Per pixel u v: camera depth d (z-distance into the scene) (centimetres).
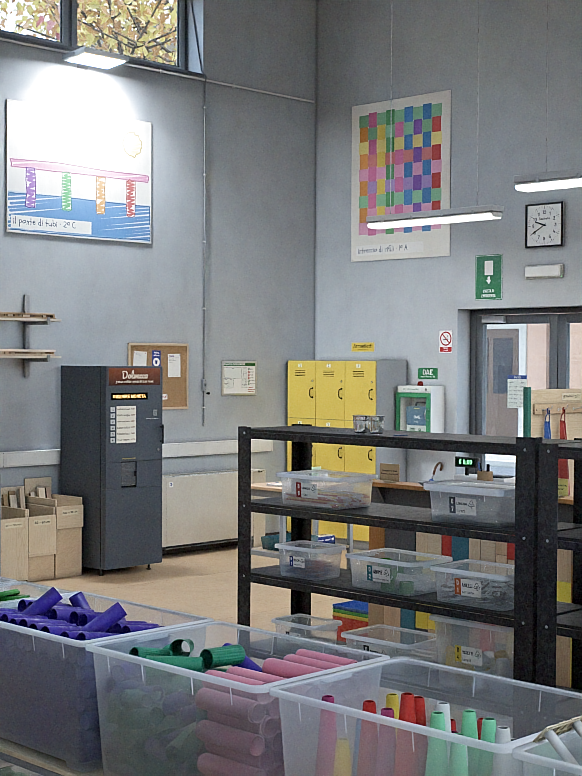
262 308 1306.0
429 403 1228.1
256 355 1301.6
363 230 1309.8
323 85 1345.7
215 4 1254.3
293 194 1332.9
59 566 1088.7
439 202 1243.4
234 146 1275.2
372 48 1299.4
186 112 1232.0
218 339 1266.0
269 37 1304.9
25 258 1111.5
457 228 1230.2
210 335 1258.7
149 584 1060.7
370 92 1302.0
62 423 1129.3
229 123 1270.1
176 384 1228.9
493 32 1198.7
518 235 1183.0
